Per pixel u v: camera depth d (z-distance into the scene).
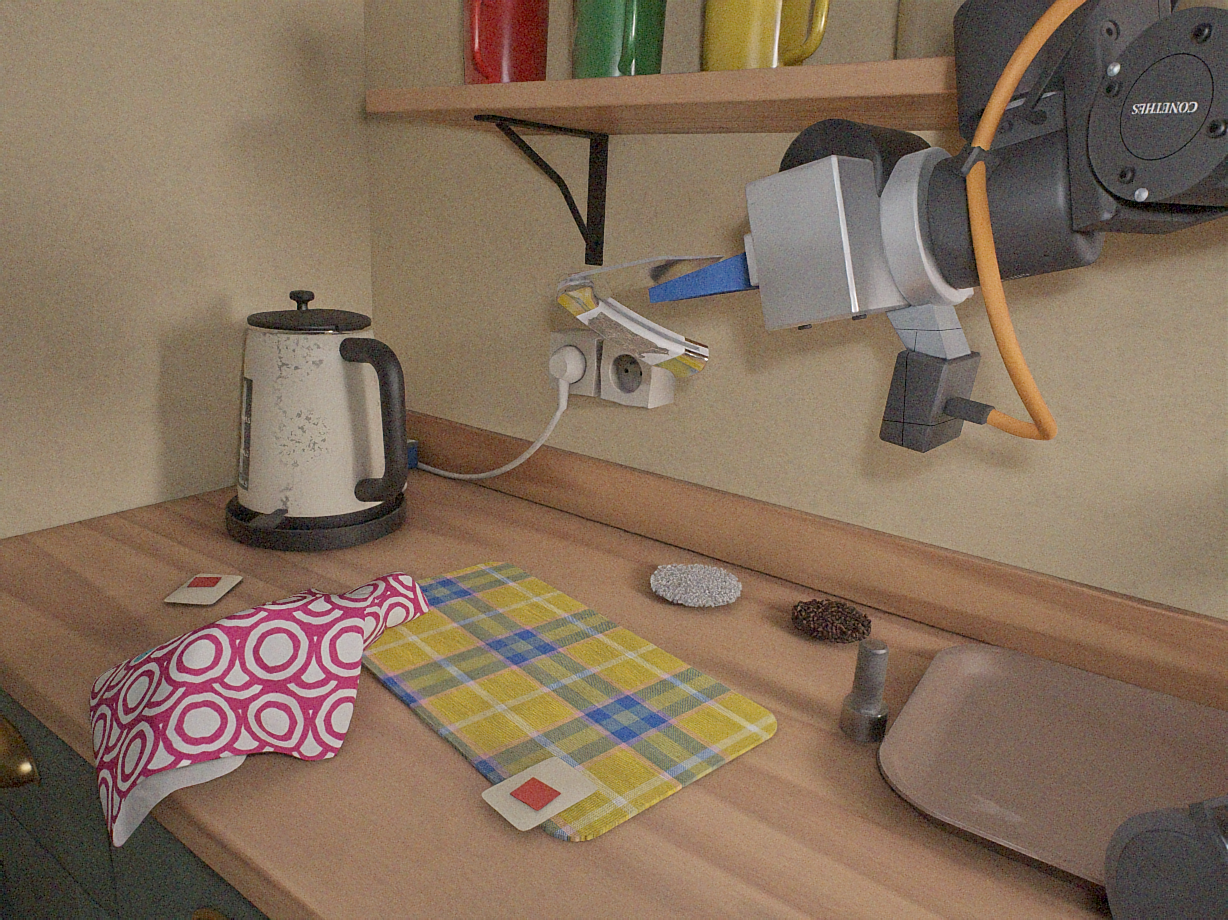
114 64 0.840
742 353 0.825
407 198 1.061
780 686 0.640
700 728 0.576
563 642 0.680
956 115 0.588
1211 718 0.597
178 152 0.903
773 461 0.827
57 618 0.686
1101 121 0.287
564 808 0.487
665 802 0.507
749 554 0.845
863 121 0.647
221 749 0.485
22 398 0.833
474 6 0.730
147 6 0.853
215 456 1.004
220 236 0.957
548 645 0.674
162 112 0.883
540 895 0.435
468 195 0.999
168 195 0.904
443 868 0.449
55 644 0.647
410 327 1.103
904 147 0.378
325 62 1.017
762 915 0.430
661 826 0.488
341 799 0.496
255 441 0.833
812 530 0.799
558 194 0.921
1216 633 0.624
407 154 1.046
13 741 0.694
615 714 0.587
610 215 0.886
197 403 0.974
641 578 0.816
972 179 0.330
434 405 1.103
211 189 0.939
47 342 0.841
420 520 0.934
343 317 0.843
